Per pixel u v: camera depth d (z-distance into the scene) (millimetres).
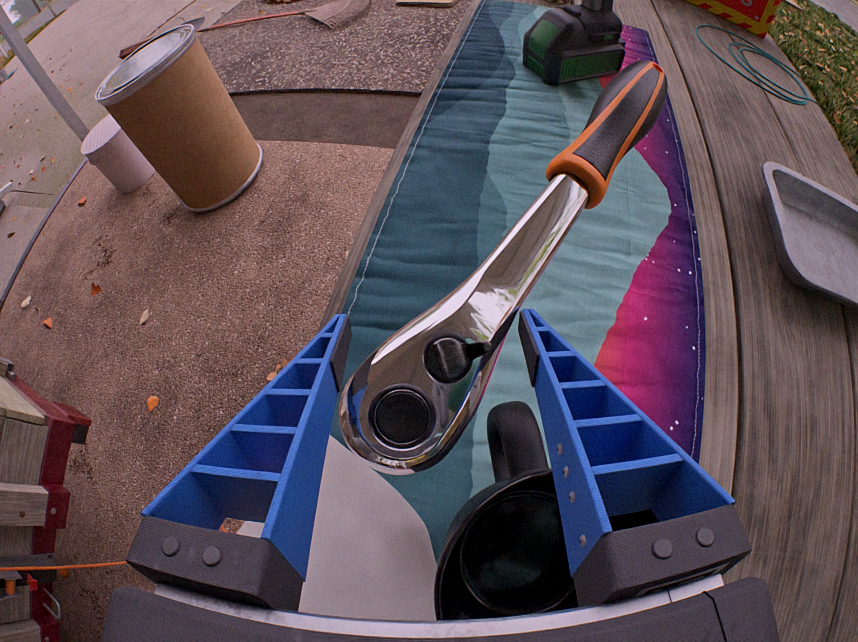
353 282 270
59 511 570
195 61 991
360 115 1663
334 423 232
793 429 201
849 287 237
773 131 327
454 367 131
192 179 1281
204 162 1247
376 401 130
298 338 1201
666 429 214
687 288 251
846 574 144
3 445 463
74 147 1934
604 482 79
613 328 244
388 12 2111
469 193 295
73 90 2486
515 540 192
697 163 303
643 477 79
